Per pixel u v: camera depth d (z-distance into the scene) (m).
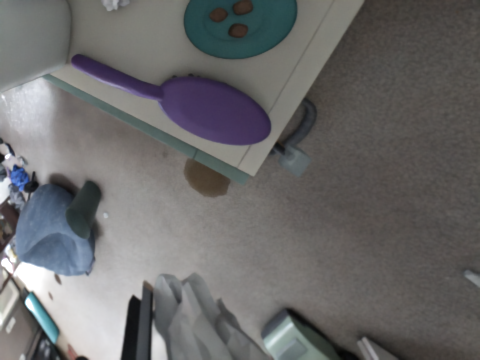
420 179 0.579
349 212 0.677
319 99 0.672
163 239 1.146
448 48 0.516
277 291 0.848
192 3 0.167
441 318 0.601
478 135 0.513
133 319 0.080
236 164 0.175
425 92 0.548
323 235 0.728
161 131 0.214
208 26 0.165
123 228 1.318
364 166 0.639
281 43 0.144
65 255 1.442
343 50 0.622
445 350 0.607
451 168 0.545
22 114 1.818
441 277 0.587
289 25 0.135
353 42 0.607
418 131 0.566
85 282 1.694
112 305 1.531
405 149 0.585
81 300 1.782
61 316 2.065
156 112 0.211
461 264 0.563
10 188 2.128
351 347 0.737
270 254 0.839
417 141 0.570
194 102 0.156
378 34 0.578
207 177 0.936
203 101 0.152
